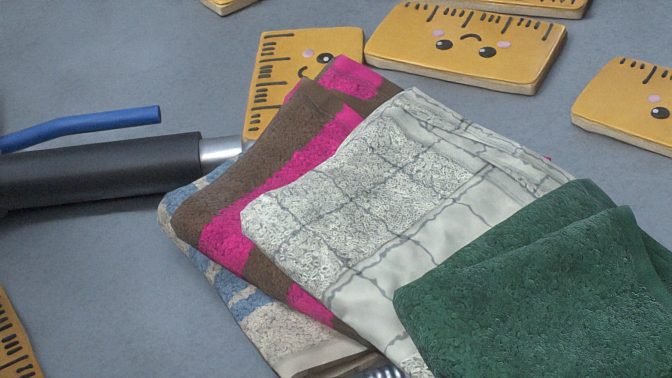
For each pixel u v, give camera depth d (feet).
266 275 1.737
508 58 2.205
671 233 1.870
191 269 1.927
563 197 1.760
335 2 2.463
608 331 1.574
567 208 1.750
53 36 2.485
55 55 2.431
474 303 1.551
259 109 2.168
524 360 1.516
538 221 1.716
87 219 2.044
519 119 2.119
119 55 2.405
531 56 2.203
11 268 1.972
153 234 1.998
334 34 2.321
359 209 1.727
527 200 1.772
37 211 2.073
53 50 2.446
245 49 2.371
